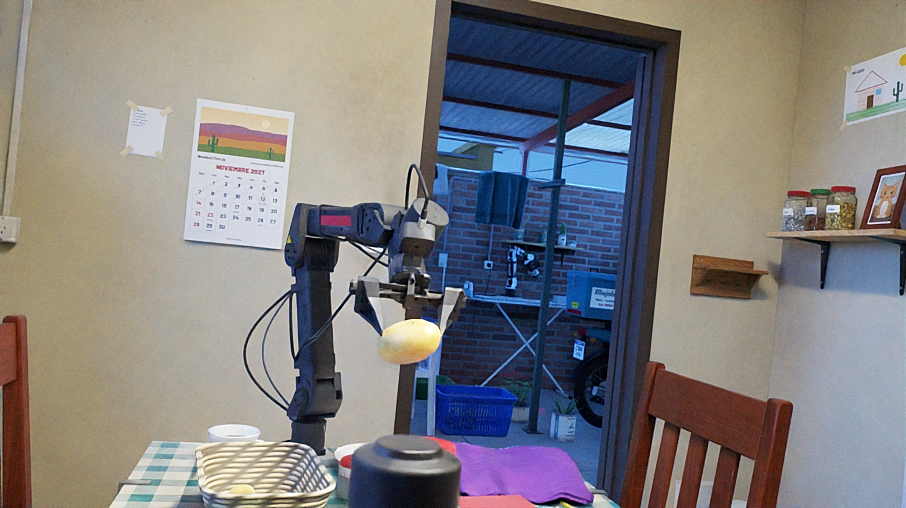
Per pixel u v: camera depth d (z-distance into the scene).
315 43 2.323
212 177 2.244
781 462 1.049
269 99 2.291
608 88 5.220
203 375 2.259
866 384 2.324
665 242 2.651
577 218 7.027
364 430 2.389
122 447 2.205
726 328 2.722
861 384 2.344
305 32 2.314
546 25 2.574
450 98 5.764
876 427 2.271
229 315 2.275
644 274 2.629
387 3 2.378
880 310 2.299
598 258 7.092
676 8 2.642
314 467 1.022
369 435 2.394
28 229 2.129
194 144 2.230
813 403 2.541
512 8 2.480
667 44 2.630
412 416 5.123
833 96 2.589
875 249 2.341
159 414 2.229
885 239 2.193
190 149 2.235
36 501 2.149
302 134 2.318
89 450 2.182
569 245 6.893
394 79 2.389
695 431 1.229
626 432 2.646
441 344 6.372
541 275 6.948
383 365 2.400
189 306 2.244
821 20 2.687
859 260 2.401
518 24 2.573
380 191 2.385
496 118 6.363
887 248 2.295
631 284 2.705
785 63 2.762
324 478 0.963
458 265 6.741
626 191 2.820
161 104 2.211
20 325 1.129
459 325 6.752
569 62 4.763
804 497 2.539
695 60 2.666
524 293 6.905
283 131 2.296
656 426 2.657
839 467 2.399
